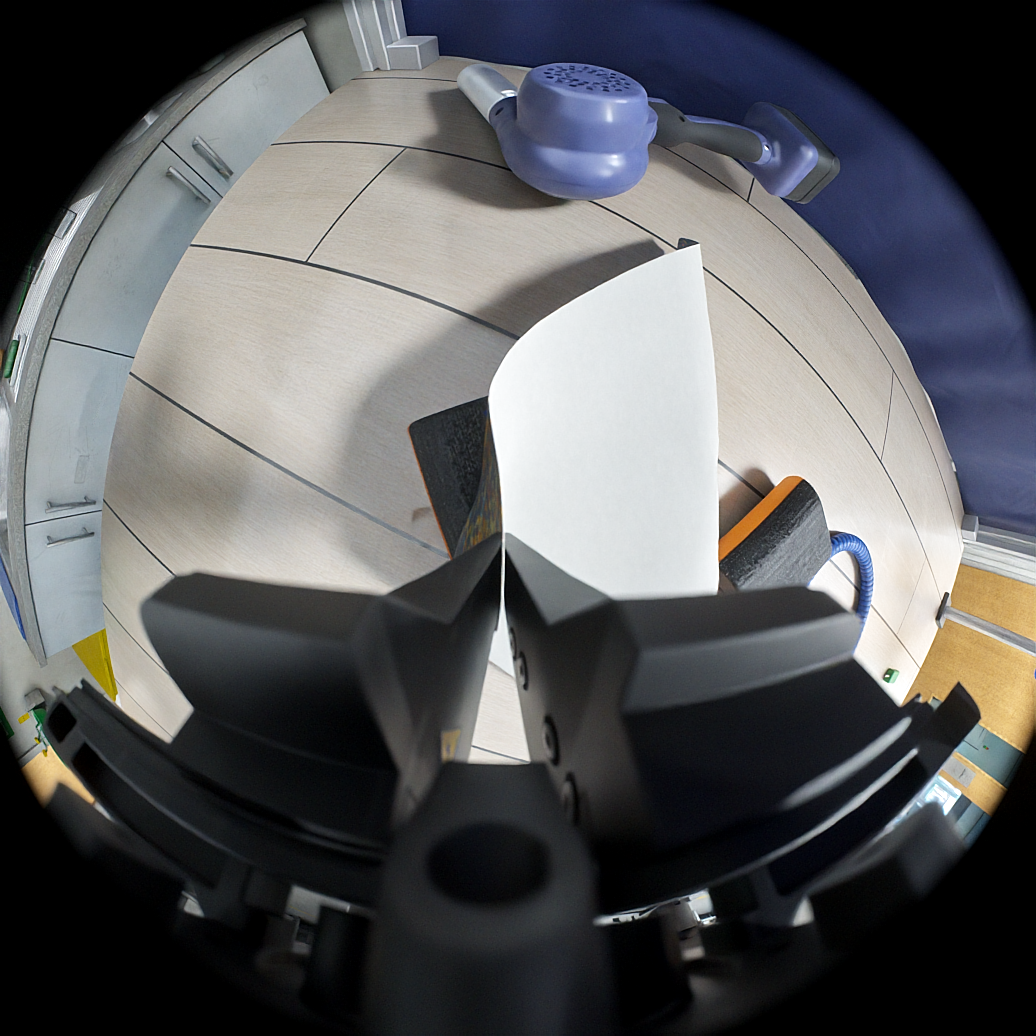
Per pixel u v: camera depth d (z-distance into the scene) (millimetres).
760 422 187
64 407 218
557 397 132
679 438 142
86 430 307
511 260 161
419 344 166
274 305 151
